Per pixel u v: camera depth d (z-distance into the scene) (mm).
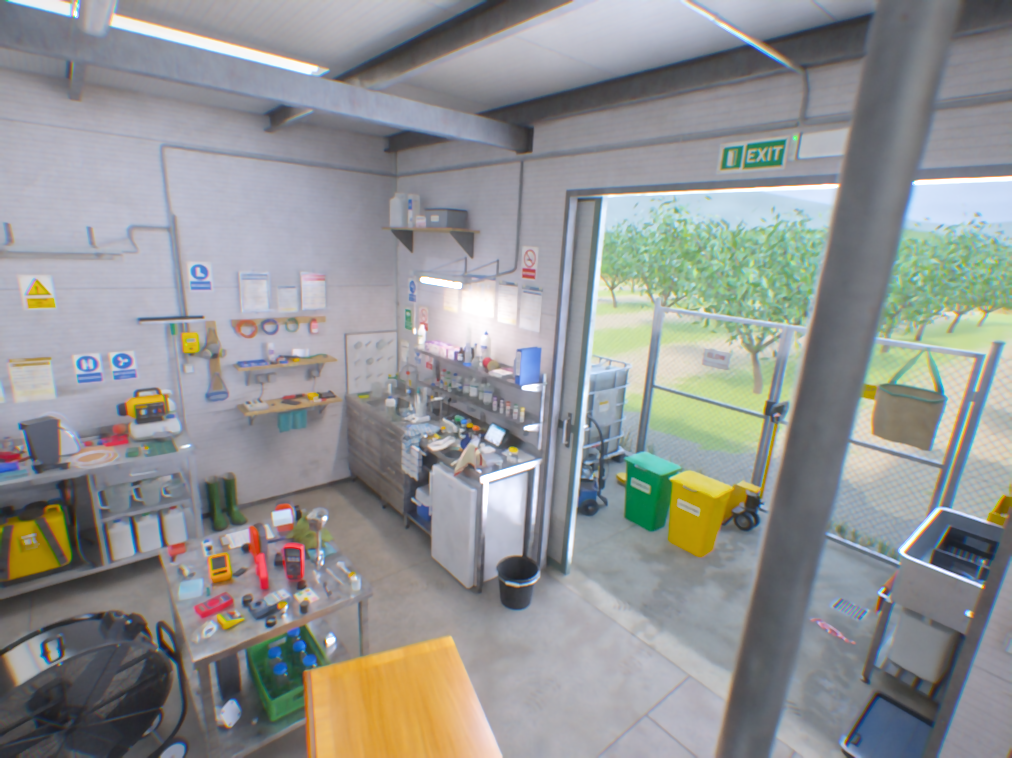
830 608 3639
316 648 2614
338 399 4577
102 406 3725
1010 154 1693
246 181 3955
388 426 4281
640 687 2896
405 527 4354
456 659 1795
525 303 3593
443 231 4180
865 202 244
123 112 3409
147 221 3630
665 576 3899
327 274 4510
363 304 4800
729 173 2397
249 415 4121
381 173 4580
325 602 2265
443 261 4308
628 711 2741
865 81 240
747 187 2345
